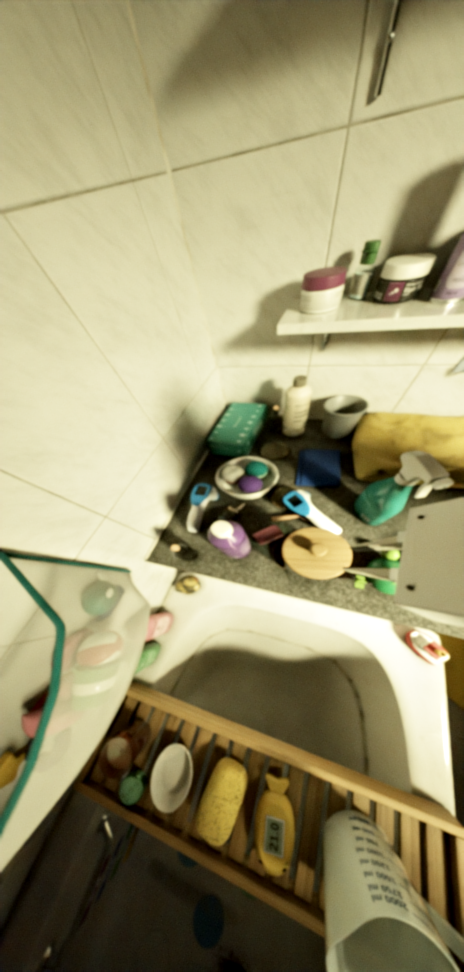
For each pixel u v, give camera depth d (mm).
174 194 354
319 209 337
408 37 226
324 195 325
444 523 197
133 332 350
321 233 359
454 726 832
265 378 629
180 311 437
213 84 269
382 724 550
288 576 470
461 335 440
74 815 483
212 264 425
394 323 348
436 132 266
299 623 647
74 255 253
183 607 682
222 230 380
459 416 603
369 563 441
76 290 264
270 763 466
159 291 377
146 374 397
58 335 259
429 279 379
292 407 580
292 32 235
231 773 439
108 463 370
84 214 252
